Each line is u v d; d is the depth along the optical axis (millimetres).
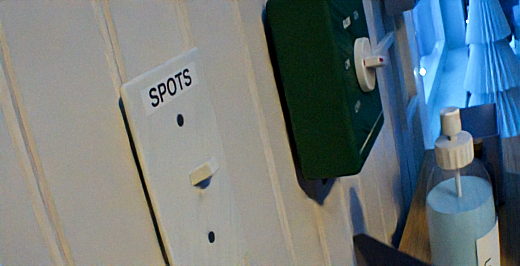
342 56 356
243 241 302
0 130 177
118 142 234
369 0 685
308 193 424
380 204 627
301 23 354
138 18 255
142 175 248
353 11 395
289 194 391
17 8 188
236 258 293
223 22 330
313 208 431
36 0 197
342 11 369
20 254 179
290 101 378
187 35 294
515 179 624
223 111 319
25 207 184
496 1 1255
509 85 1256
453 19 2390
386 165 670
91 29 225
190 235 257
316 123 372
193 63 275
